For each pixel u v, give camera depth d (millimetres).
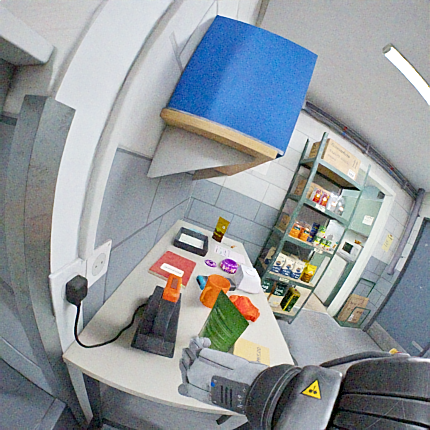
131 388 219
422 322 1113
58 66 85
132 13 108
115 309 384
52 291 172
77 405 272
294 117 334
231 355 142
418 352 978
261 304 675
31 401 173
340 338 1654
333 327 1878
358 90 989
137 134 285
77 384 278
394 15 296
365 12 375
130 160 304
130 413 509
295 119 335
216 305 376
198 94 327
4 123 94
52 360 179
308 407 66
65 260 202
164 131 388
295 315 1705
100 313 349
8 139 98
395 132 1121
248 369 123
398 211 1795
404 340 1234
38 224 135
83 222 218
